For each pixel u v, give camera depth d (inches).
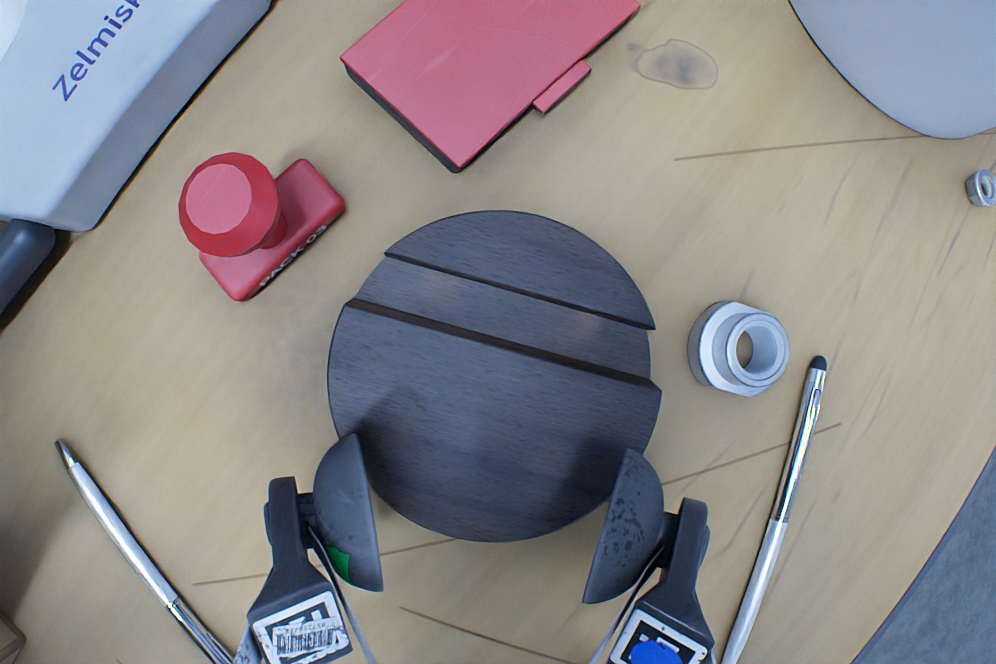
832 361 8.85
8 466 8.25
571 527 8.62
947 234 9.00
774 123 8.88
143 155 8.26
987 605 39.71
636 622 4.87
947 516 8.92
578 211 8.71
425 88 8.04
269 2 8.33
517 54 8.10
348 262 8.56
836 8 7.92
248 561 8.42
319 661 5.05
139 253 8.43
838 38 8.33
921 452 8.91
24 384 8.30
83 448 8.33
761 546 8.66
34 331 8.32
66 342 8.35
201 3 7.08
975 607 39.63
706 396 8.74
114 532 8.05
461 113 8.05
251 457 8.45
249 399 8.47
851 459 8.84
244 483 8.44
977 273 9.03
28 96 6.91
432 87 8.04
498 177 8.67
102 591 8.29
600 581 5.42
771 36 8.91
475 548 8.56
